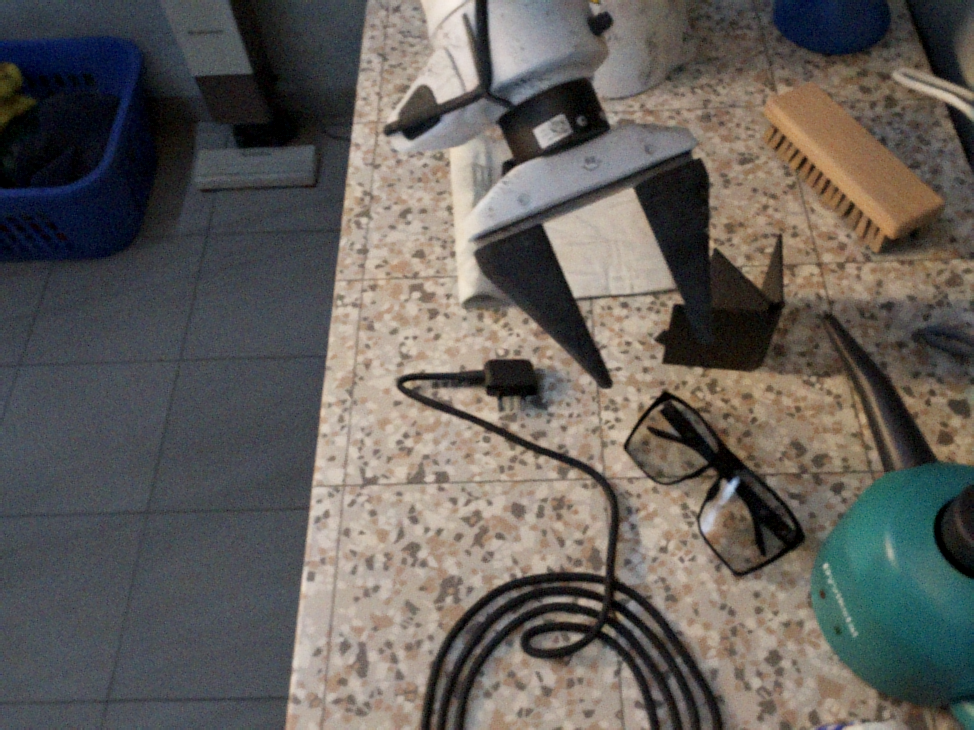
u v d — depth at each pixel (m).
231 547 1.633
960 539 0.497
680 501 0.683
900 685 0.567
